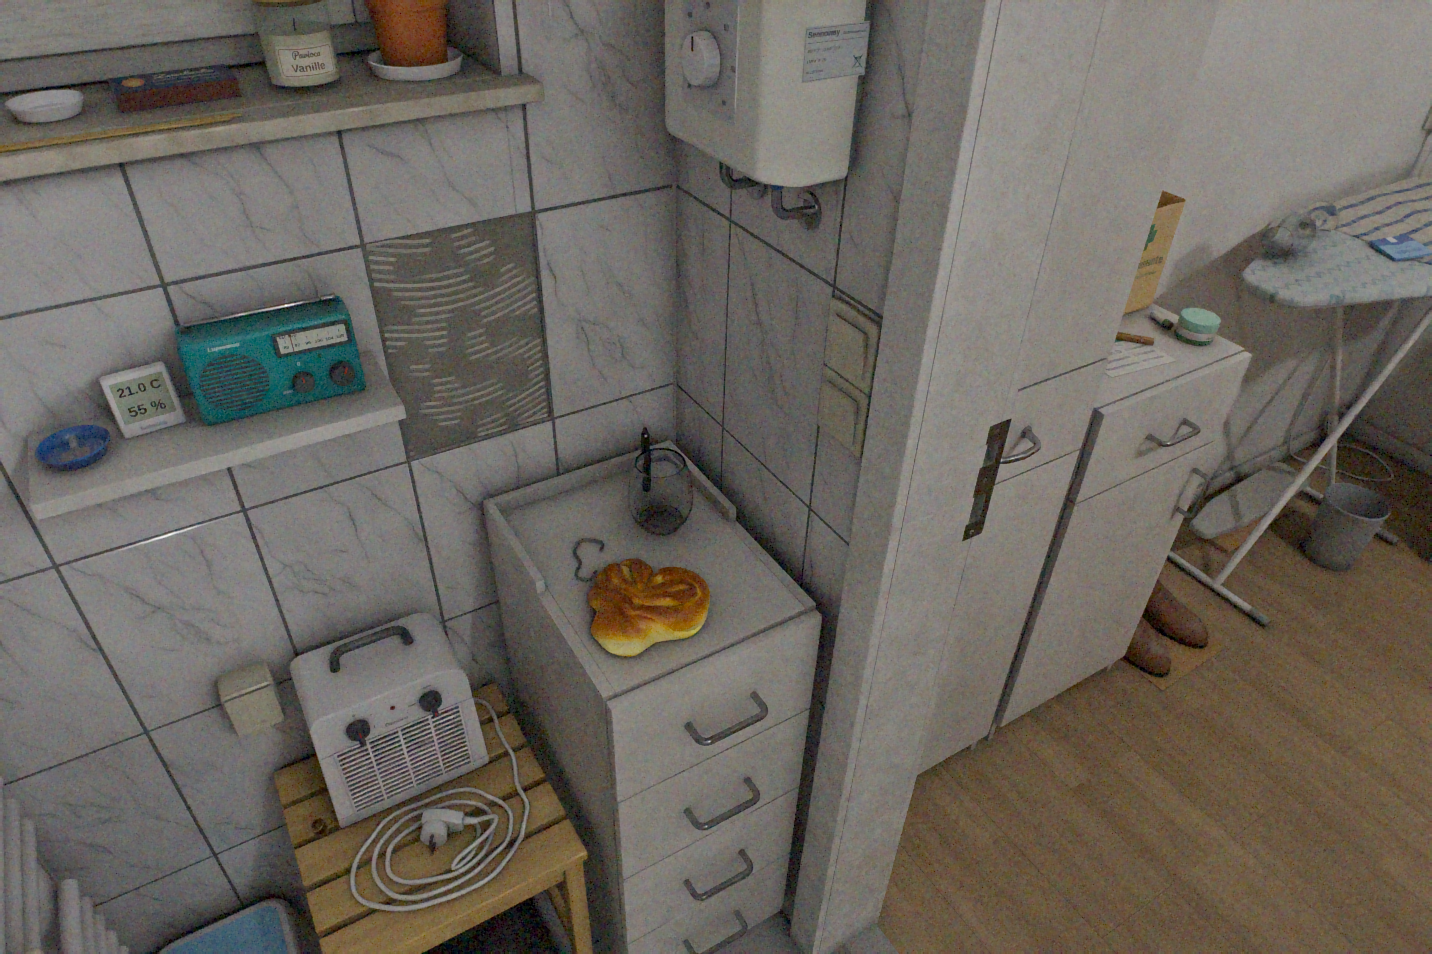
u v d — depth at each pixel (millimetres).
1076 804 1869
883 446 967
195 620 1186
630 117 1131
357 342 1102
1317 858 1781
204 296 984
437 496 1281
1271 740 2003
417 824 1302
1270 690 2114
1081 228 1178
